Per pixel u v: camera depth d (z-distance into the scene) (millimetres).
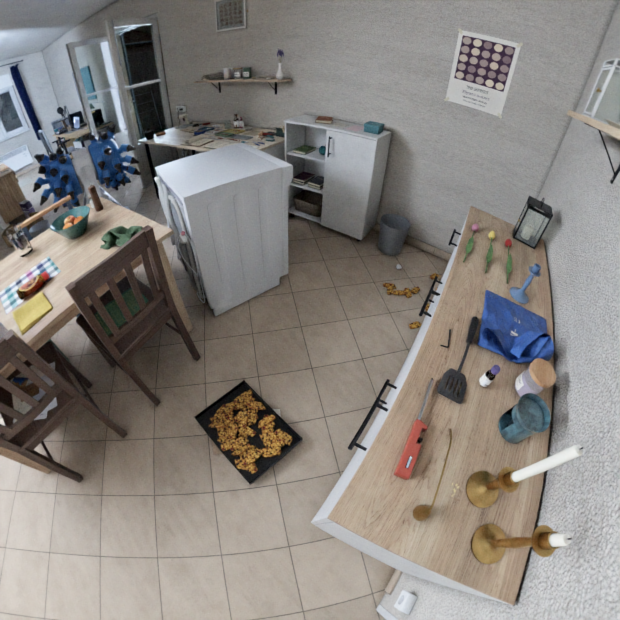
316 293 2094
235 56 2150
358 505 509
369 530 472
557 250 1038
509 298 926
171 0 1945
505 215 1860
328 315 1960
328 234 2593
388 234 2267
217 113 2727
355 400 1554
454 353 767
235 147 1782
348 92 1937
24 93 3672
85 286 856
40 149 4718
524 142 1459
